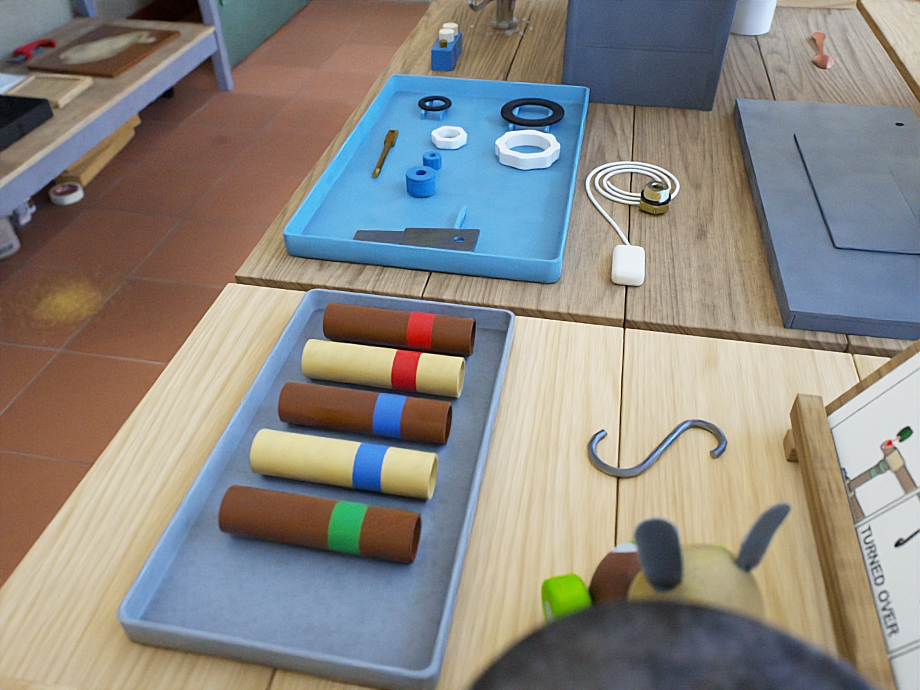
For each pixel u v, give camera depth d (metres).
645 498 0.414
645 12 0.757
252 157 2.484
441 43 0.889
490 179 0.688
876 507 0.366
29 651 0.350
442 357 0.461
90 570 0.382
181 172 2.407
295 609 0.361
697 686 0.160
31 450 1.509
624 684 0.161
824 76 0.876
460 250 0.575
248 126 2.669
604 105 0.821
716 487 0.419
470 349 0.502
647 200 0.637
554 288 0.564
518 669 0.165
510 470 0.429
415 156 0.725
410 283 0.570
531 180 0.686
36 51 2.493
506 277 0.569
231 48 3.028
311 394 0.437
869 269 0.551
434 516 0.402
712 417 0.460
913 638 0.316
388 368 0.459
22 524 1.373
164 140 2.585
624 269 0.559
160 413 0.466
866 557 0.357
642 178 0.694
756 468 0.430
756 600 0.281
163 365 1.700
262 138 2.593
